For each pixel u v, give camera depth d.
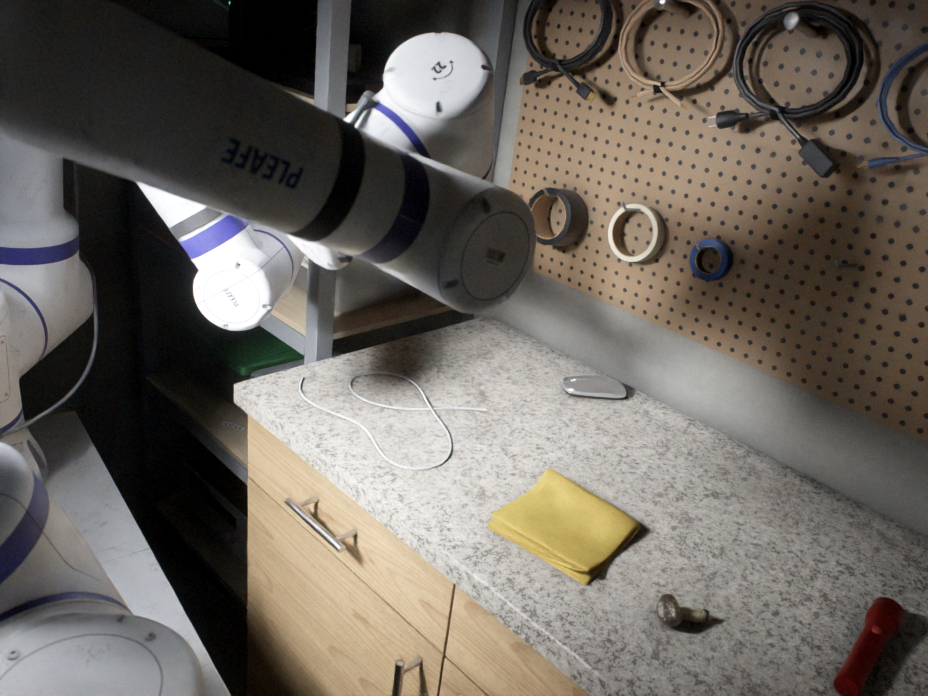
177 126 0.421
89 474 1.175
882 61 1.006
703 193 1.221
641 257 1.282
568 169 1.392
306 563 1.260
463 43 0.715
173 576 2.089
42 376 1.872
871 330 1.090
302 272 1.665
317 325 1.377
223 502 1.986
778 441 1.250
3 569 0.573
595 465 1.170
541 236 1.392
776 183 1.137
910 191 1.017
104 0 0.401
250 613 1.461
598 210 1.366
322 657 1.295
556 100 1.377
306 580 1.273
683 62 1.196
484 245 0.582
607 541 0.992
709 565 0.994
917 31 0.972
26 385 1.854
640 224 1.313
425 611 1.051
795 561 1.025
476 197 0.570
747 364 1.258
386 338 1.916
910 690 0.847
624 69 1.214
